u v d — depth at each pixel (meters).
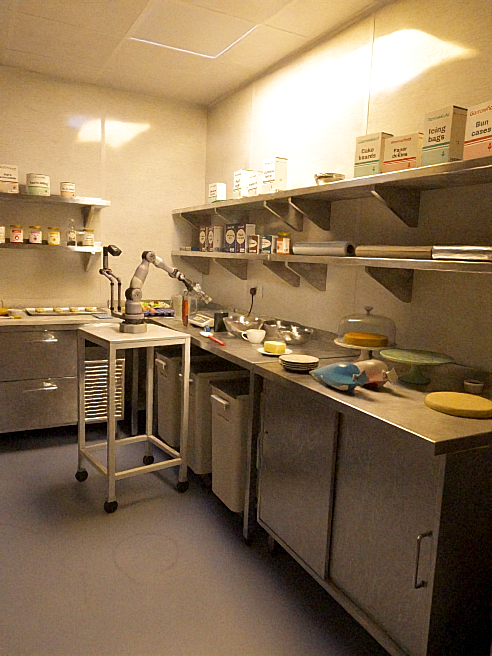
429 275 2.222
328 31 2.779
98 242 3.998
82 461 2.963
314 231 2.970
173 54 3.203
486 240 1.969
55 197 3.546
